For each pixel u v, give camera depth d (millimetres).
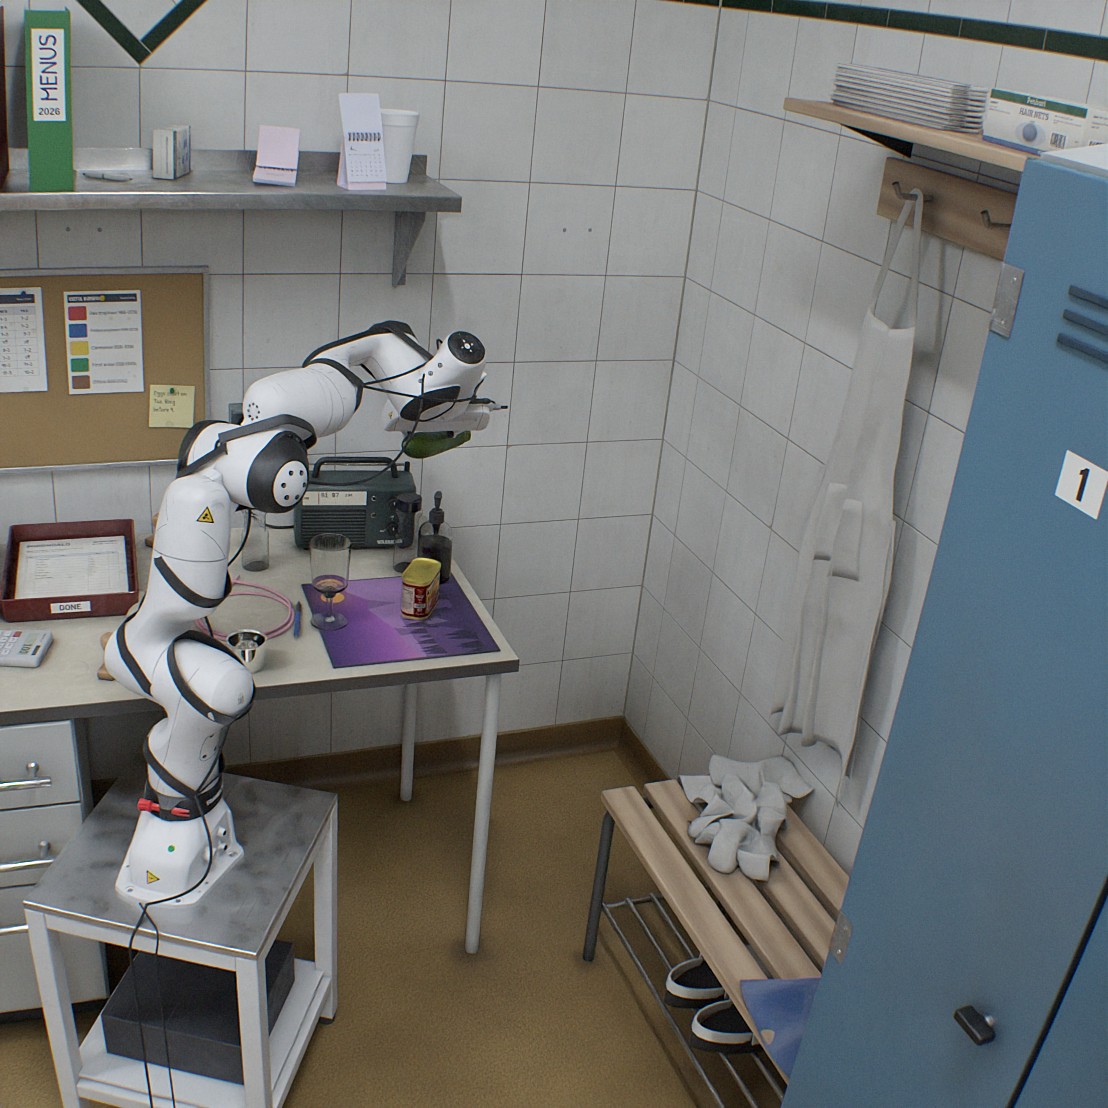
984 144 1492
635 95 2531
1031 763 1016
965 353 1895
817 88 2209
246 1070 1844
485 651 2205
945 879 1134
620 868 2831
